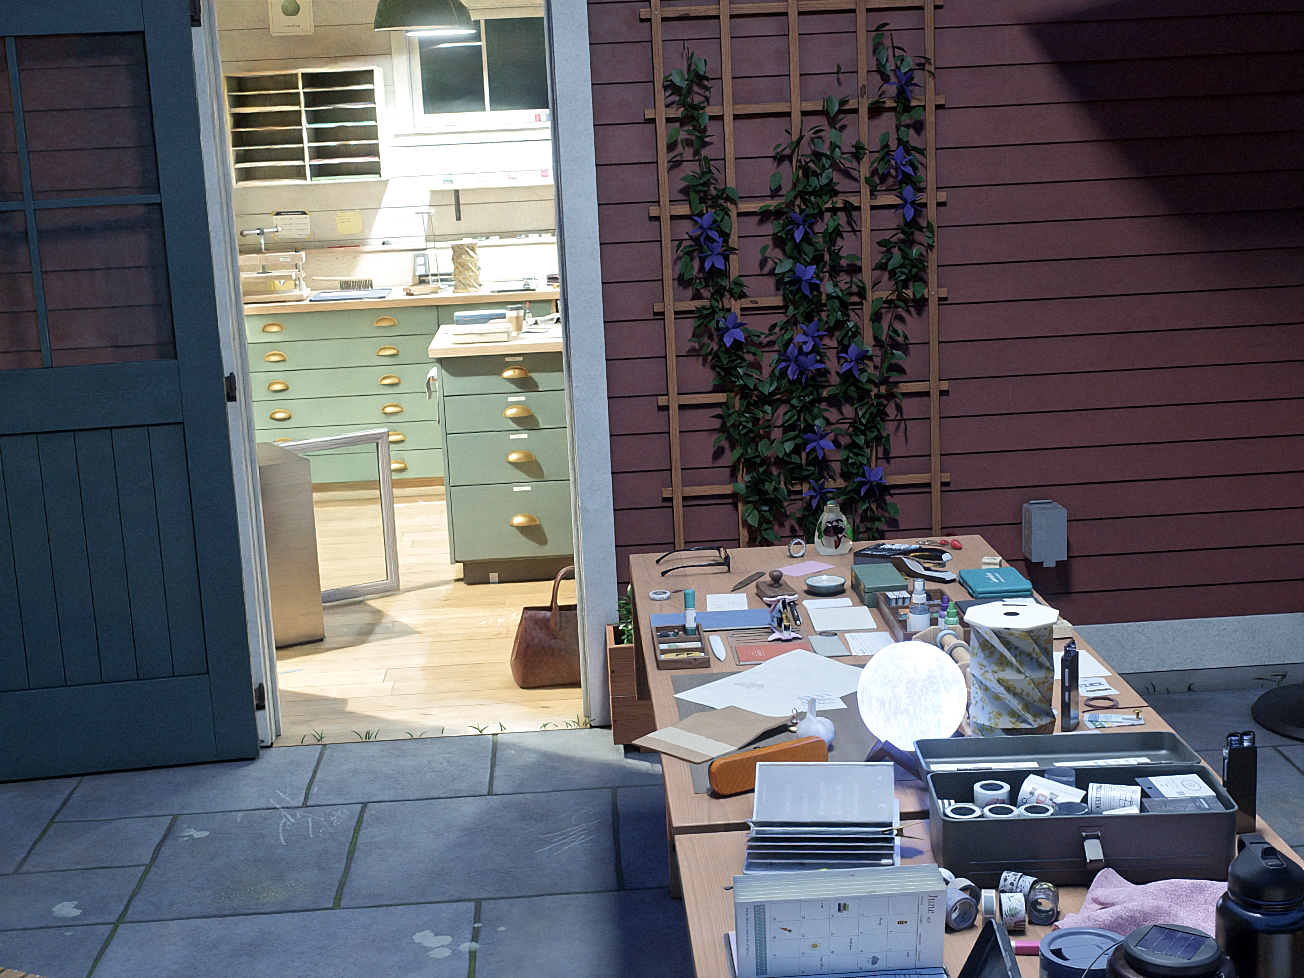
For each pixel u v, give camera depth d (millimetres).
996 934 1744
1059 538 5001
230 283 4757
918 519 4969
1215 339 4913
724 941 2053
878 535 4925
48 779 4820
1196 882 2019
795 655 3079
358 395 8063
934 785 2293
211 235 4703
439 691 5401
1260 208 4842
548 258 8540
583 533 4910
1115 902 2033
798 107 4698
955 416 4922
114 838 4396
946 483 4951
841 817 2353
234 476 4832
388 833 4345
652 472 4911
